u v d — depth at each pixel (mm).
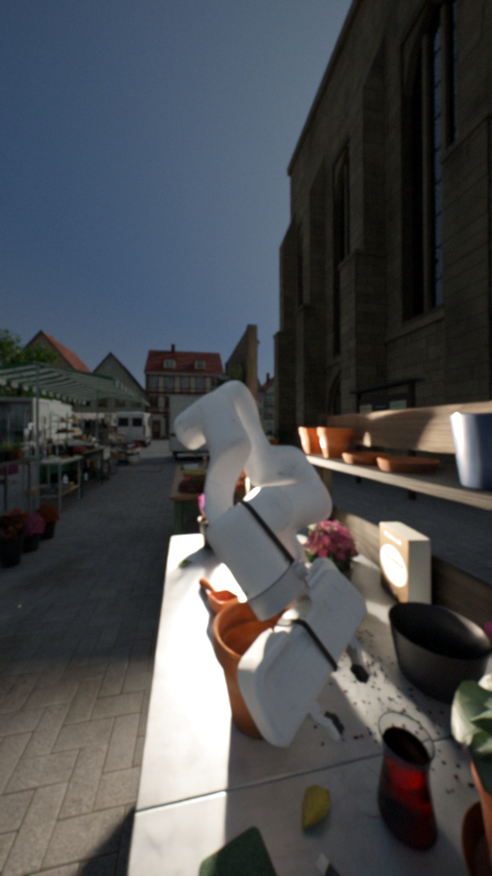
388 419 847
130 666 1560
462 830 293
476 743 257
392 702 454
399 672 509
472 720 280
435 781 352
